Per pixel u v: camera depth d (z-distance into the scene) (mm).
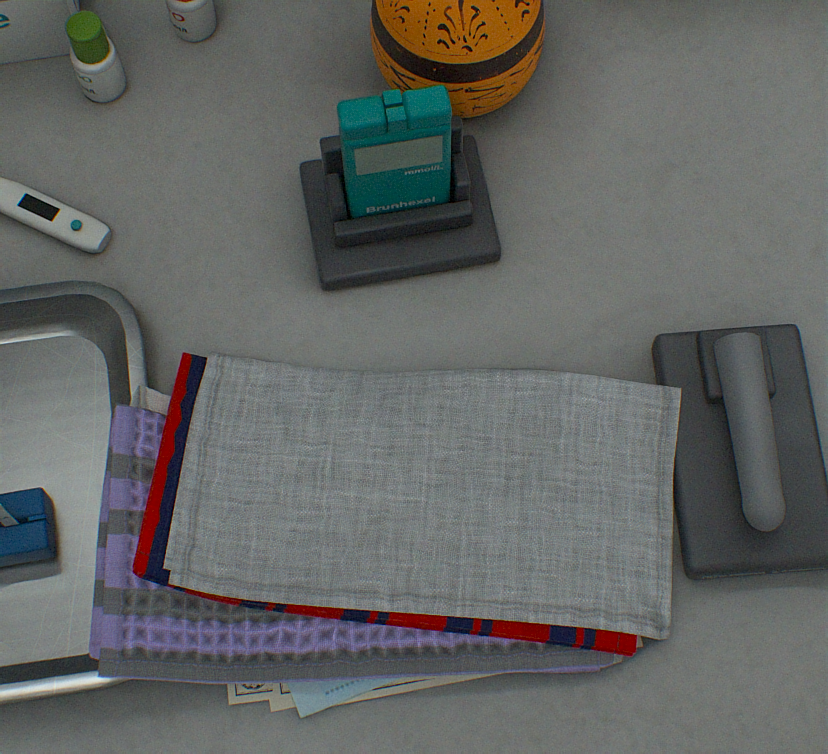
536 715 712
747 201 810
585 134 826
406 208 784
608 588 714
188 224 807
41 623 727
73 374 774
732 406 729
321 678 706
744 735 708
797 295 790
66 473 755
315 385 763
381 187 760
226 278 795
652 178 816
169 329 785
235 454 740
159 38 850
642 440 744
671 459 741
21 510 727
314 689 711
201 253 801
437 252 787
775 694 715
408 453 736
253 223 807
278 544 721
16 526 724
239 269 797
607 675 718
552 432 737
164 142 825
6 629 726
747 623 727
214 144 825
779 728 709
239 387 762
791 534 726
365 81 839
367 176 748
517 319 786
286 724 711
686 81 838
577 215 808
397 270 785
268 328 785
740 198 811
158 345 781
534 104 833
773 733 708
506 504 726
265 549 720
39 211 798
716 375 746
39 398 770
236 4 858
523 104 833
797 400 751
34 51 838
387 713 712
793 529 727
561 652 712
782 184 814
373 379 762
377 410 748
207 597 712
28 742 708
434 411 743
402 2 757
